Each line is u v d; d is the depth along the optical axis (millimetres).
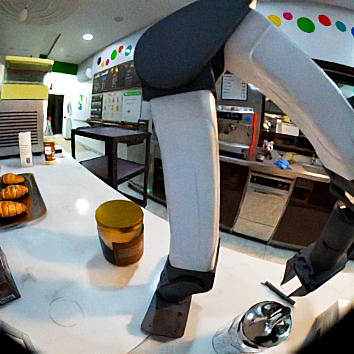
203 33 91
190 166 129
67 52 3732
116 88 3311
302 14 967
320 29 867
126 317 121
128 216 254
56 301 107
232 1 78
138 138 1410
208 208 126
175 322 115
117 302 150
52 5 1446
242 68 114
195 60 97
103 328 89
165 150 135
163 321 117
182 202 136
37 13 1488
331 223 88
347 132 65
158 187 1983
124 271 228
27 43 2453
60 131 7811
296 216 944
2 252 125
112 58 3450
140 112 2867
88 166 1435
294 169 1035
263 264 227
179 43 99
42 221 302
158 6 1972
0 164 536
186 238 137
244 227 1296
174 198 138
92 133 1210
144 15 2262
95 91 3993
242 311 122
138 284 200
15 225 236
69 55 3992
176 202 138
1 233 181
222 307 141
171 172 136
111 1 1755
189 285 125
